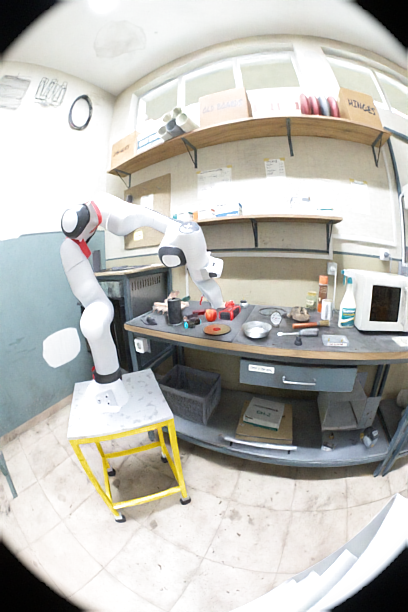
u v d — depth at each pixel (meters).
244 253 1.411
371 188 0.908
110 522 0.601
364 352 0.606
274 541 0.522
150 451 1.223
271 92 1.059
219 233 1.483
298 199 1.058
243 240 1.415
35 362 1.228
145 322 1.148
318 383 0.727
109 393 0.683
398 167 0.720
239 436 1.082
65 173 1.389
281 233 1.290
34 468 0.690
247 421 1.151
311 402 1.285
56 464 0.843
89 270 0.643
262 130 1.097
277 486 0.881
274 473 0.985
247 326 0.955
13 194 0.883
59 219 1.438
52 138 1.108
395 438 0.536
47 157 1.130
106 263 2.091
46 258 1.353
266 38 0.866
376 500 0.424
